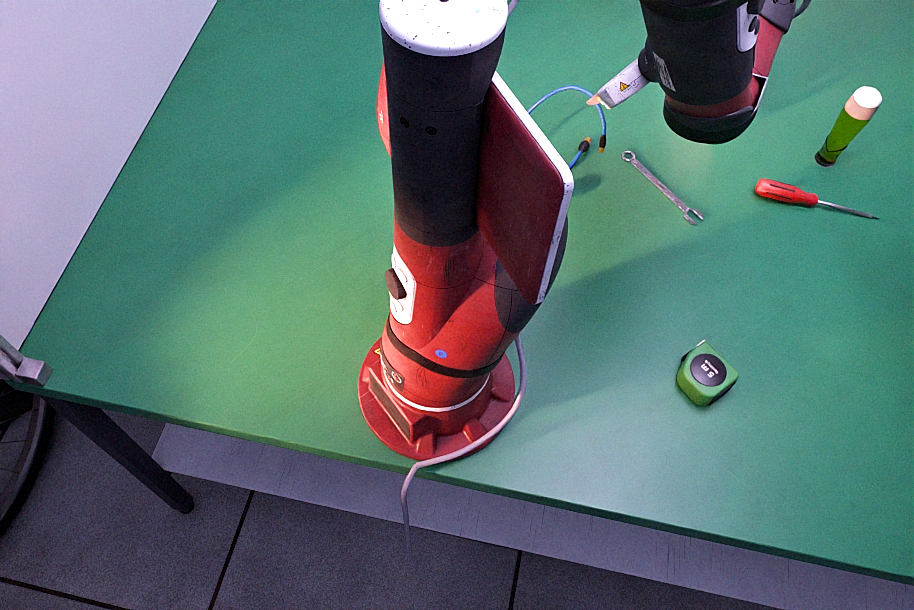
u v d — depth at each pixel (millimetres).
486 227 601
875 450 956
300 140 1203
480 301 708
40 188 983
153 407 966
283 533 1601
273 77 1274
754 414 978
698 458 946
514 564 1578
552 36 1340
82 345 1009
